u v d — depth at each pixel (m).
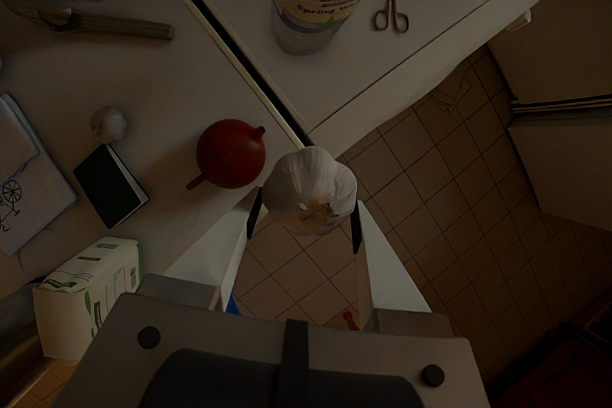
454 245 1.456
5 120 0.335
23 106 0.350
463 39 0.412
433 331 0.091
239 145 0.342
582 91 0.938
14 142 0.344
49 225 0.387
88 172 0.365
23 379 0.279
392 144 1.308
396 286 0.111
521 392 1.503
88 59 0.352
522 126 1.225
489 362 1.688
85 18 0.330
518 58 1.105
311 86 0.400
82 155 0.376
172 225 0.413
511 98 1.341
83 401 0.052
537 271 1.587
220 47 0.374
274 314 1.400
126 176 0.376
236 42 0.375
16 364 0.274
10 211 0.367
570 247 1.595
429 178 1.363
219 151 0.339
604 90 0.869
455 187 1.391
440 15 0.401
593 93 0.906
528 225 1.505
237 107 0.393
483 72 1.296
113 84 0.364
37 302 0.243
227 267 0.110
